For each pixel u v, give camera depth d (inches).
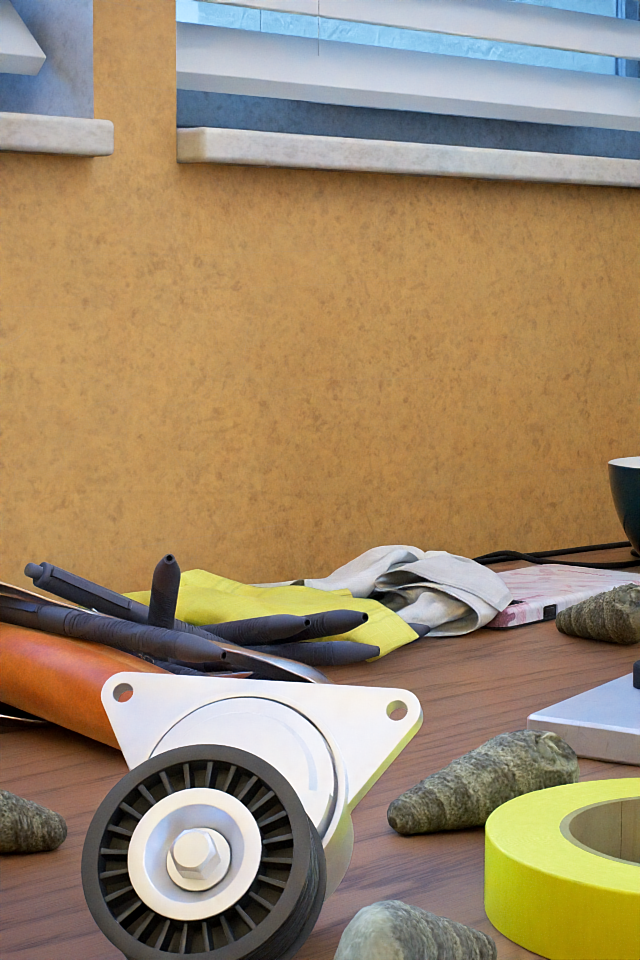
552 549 54.64
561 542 54.90
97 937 21.20
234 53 47.17
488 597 39.74
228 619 36.43
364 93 49.62
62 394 42.27
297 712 21.10
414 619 39.06
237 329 45.70
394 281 49.31
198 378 44.97
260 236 45.98
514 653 37.42
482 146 58.29
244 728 20.79
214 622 36.50
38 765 28.69
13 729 30.98
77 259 42.28
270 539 46.97
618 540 56.76
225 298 45.36
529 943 20.78
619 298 55.91
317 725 20.87
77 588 31.67
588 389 55.22
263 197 45.95
